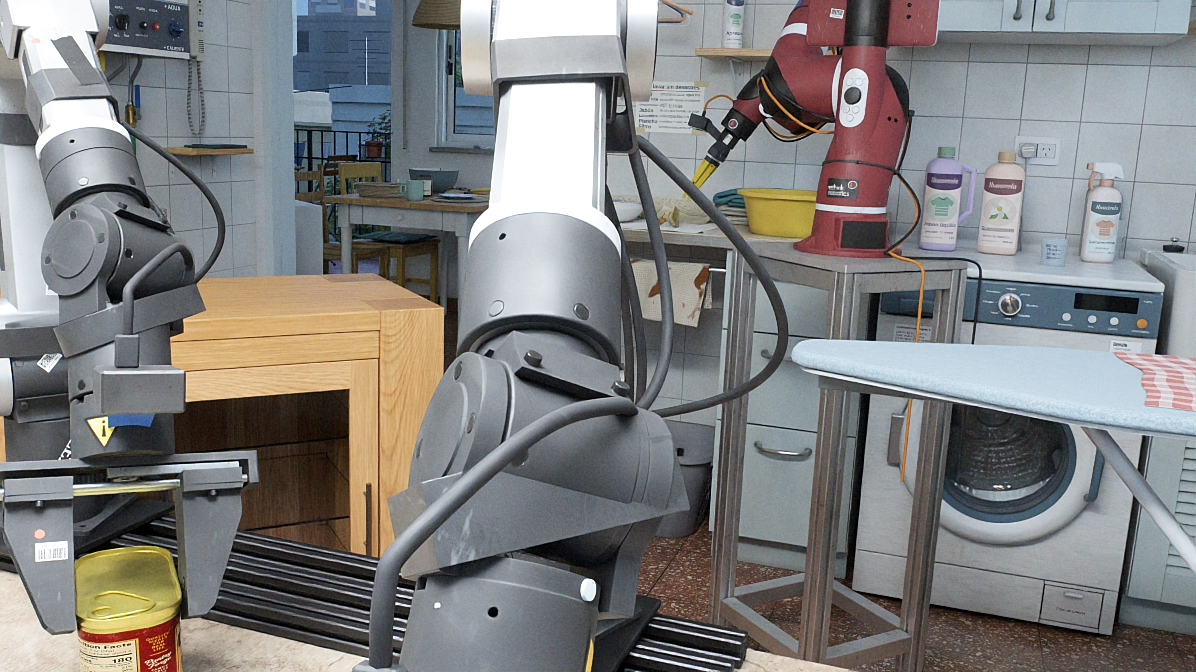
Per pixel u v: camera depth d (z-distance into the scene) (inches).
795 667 28.11
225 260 141.01
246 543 32.88
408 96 242.21
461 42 18.94
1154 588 95.78
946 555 99.36
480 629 11.66
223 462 24.98
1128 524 93.44
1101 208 101.75
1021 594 97.70
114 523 33.28
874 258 77.35
